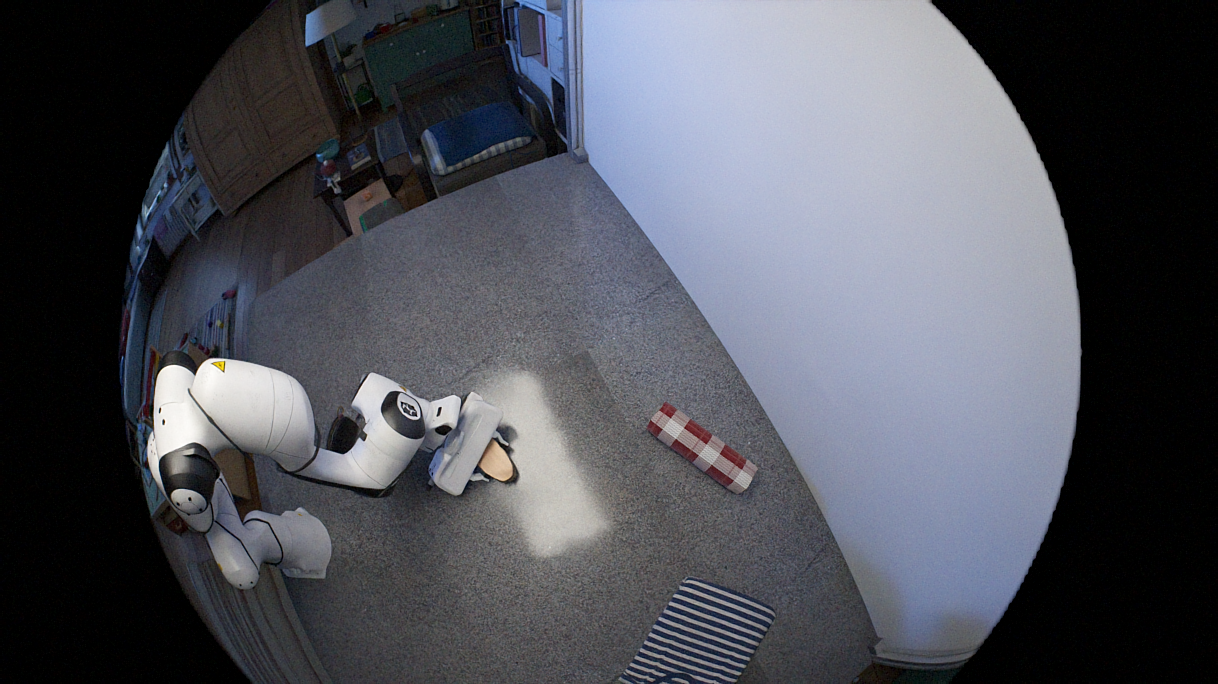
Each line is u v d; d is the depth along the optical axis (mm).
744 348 864
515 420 866
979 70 116
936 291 354
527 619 681
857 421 584
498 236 1087
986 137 182
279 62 1523
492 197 1157
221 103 1311
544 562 737
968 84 158
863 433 576
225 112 1441
